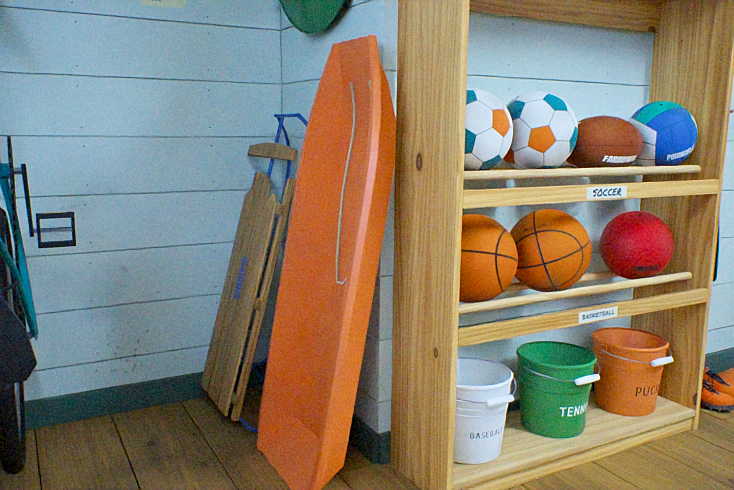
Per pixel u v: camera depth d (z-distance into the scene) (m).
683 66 2.076
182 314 2.298
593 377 1.872
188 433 2.083
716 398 2.277
